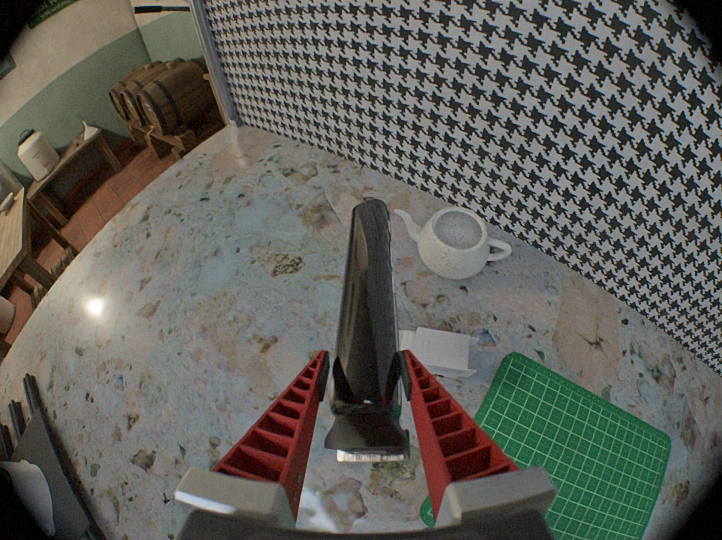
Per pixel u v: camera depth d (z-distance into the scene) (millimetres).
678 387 324
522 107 351
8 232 735
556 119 328
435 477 69
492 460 69
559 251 490
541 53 271
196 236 579
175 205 643
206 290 503
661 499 214
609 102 254
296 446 76
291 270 520
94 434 334
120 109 1995
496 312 457
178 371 416
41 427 287
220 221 598
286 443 78
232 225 589
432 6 305
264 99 689
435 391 109
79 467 289
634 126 248
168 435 354
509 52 299
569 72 265
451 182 553
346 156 685
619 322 422
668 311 365
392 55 411
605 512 240
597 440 314
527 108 347
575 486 280
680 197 248
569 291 468
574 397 361
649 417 311
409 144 545
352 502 311
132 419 362
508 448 334
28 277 1569
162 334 453
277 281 508
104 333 451
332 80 524
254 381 411
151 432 353
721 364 289
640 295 403
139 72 1846
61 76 1399
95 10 1270
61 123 1671
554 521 256
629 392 347
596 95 261
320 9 396
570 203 407
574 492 275
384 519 295
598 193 357
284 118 707
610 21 175
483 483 54
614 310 437
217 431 365
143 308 484
